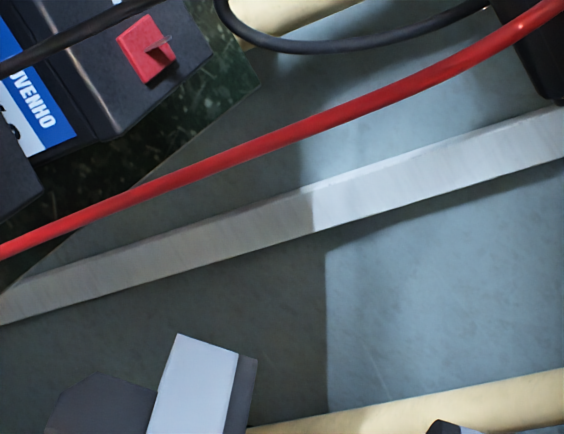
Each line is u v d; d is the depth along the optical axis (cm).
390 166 77.5
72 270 95.6
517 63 71.7
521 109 72.9
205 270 90.7
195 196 88.0
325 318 87.2
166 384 10.8
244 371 11.4
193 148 86.1
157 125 67.4
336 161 80.9
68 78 52.7
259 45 65.2
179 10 56.4
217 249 87.5
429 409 76.7
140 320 96.3
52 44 31.0
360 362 87.5
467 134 74.9
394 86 26.7
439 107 75.5
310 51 65.6
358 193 79.6
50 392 105.7
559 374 71.6
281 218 83.5
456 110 75.0
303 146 81.6
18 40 53.1
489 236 77.8
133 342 97.8
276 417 93.9
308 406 91.8
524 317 79.2
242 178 85.2
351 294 85.2
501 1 37.1
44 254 61.1
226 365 11.4
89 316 98.9
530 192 75.0
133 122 53.5
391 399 87.7
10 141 49.2
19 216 60.6
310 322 88.1
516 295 78.8
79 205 63.1
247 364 11.5
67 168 63.0
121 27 54.1
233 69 71.9
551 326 78.6
